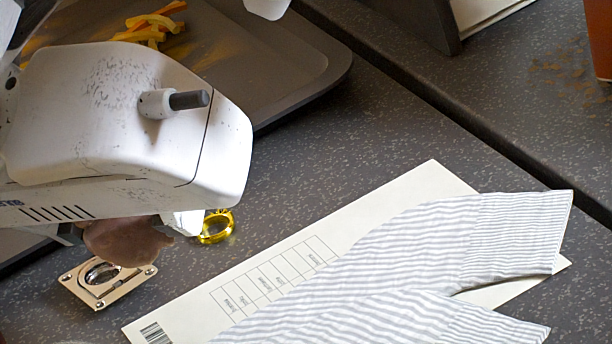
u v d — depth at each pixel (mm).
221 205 648
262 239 805
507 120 830
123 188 649
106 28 1059
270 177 852
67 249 852
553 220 738
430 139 836
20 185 671
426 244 751
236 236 815
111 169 609
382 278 739
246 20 991
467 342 685
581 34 879
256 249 800
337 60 894
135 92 613
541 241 727
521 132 816
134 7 1073
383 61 932
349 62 888
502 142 824
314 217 808
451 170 807
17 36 602
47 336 791
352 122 874
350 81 912
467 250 738
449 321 699
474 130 853
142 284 804
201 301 775
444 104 875
